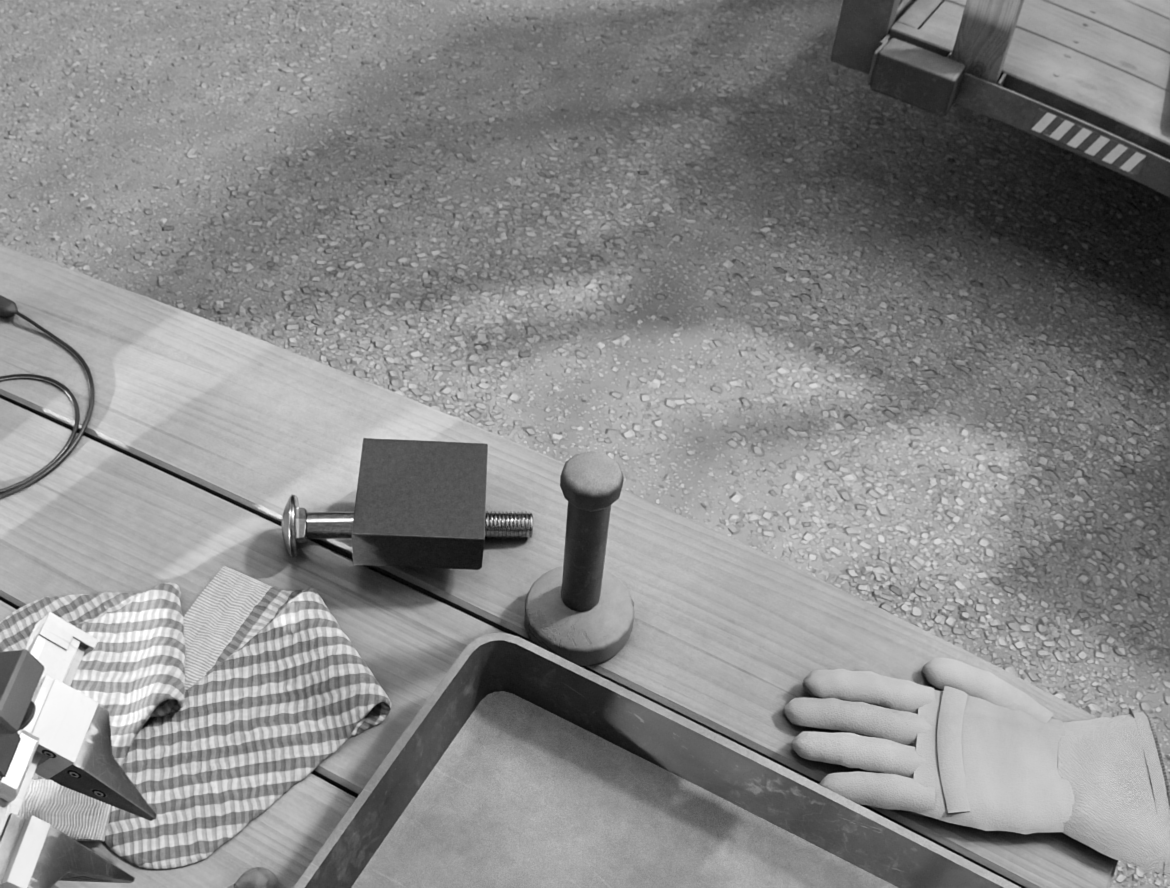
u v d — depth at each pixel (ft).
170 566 2.548
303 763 2.325
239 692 2.380
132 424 2.738
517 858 2.256
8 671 1.632
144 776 2.294
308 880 2.054
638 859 2.266
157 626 2.408
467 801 2.305
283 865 2.241
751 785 2.253
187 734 2.342
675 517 2.663
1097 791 2.337
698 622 2.534
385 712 2.381
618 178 7.667
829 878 2.265
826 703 2.402
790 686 2.472
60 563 2.543
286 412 2.766
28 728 1.933
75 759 1.980
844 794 2.309
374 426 2.753
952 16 6.219
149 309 2.932
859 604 2.579
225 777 2.305
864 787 2.311
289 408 2.772
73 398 2.760
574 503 2.104
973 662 2.526
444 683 2.245
